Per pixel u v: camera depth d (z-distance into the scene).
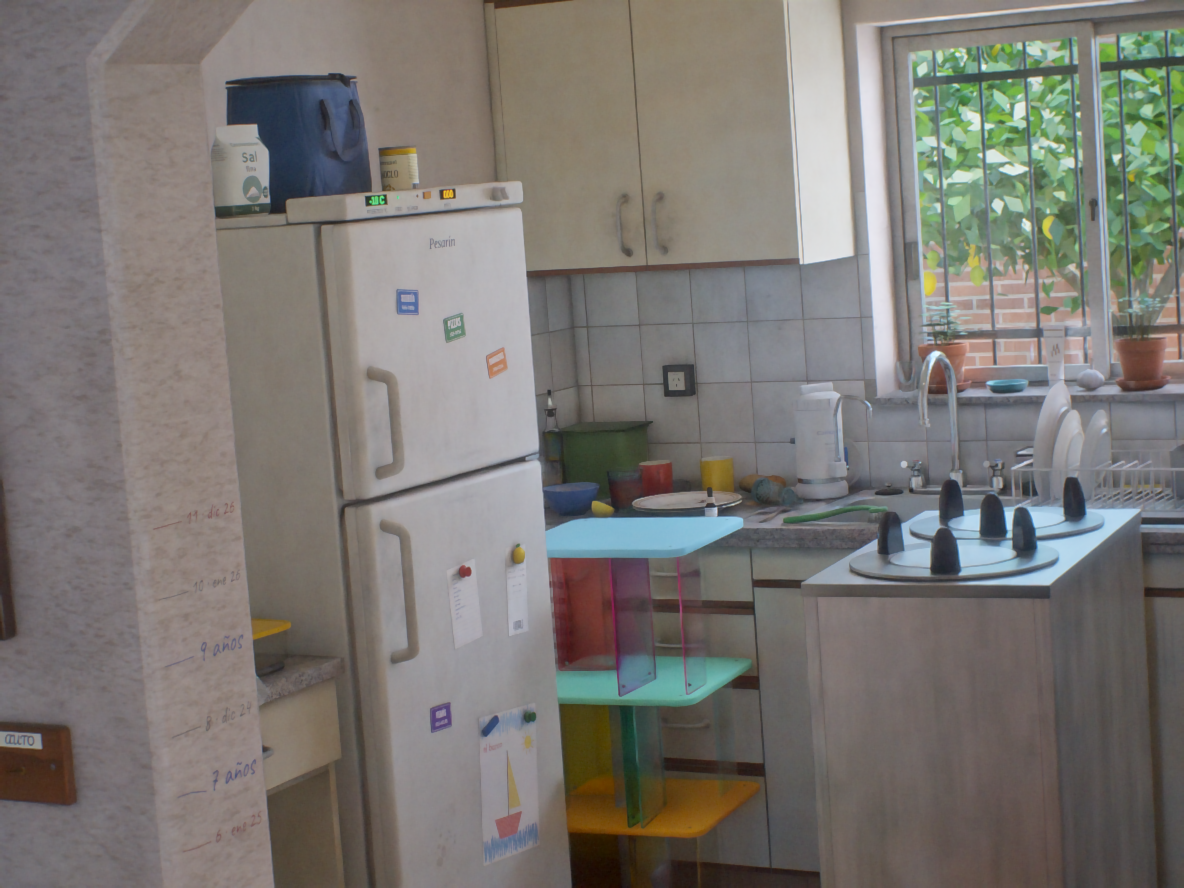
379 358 4.310
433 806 4.453
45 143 2.500
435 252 4.472
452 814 4.510
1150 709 5.056
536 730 4.779
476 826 4.582
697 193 5.668
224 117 4.996
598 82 5.753
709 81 5.615
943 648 4.199
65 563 2.564
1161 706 5.044
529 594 4.759
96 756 2.579
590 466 6.053
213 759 2.615
